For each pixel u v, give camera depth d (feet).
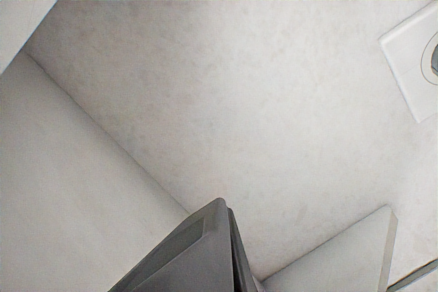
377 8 1.121
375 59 1.195
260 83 1.158
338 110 1.253
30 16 0.597
